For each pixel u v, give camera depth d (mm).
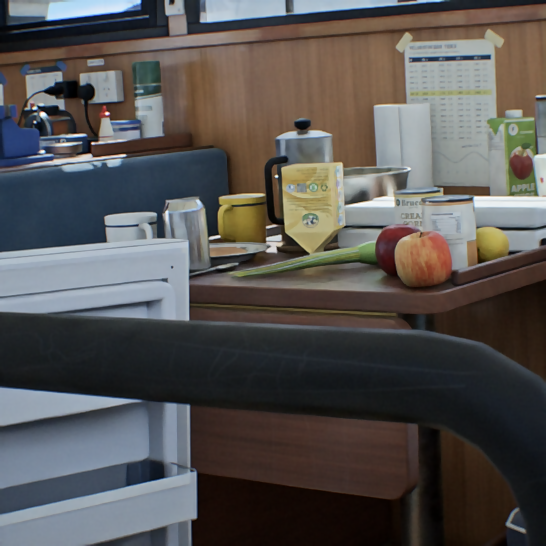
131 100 3485
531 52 2852
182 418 2022
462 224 2001
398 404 428
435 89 2992
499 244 2089
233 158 3328
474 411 413
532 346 2944
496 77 2906
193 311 2087
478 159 2956
